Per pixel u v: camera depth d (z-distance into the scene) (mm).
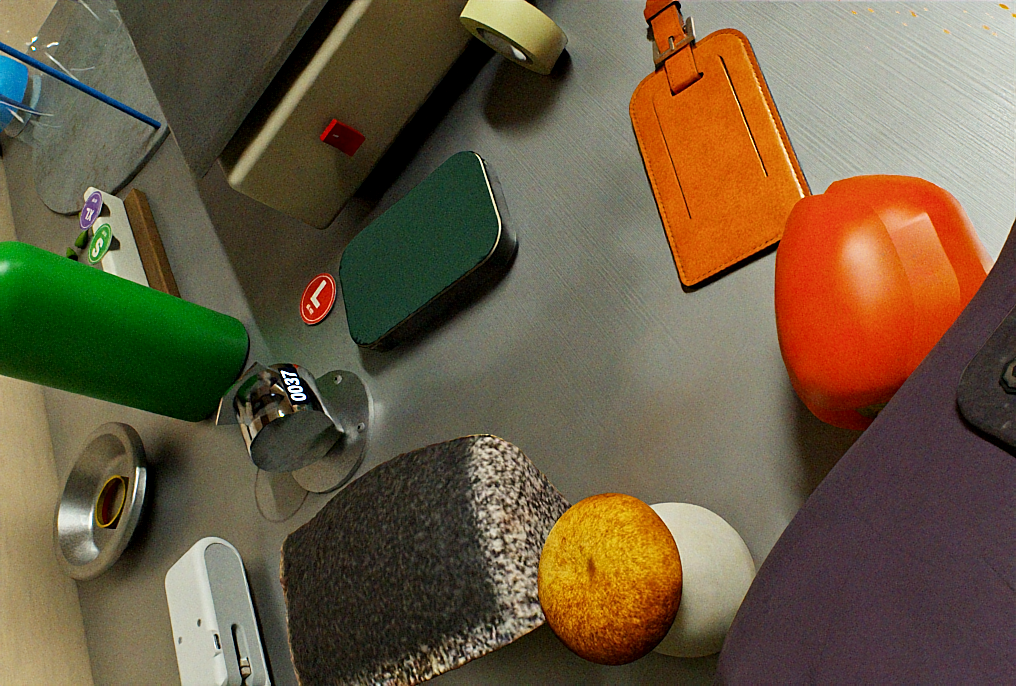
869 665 66
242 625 492
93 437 651
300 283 584
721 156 396
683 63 419
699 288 391
